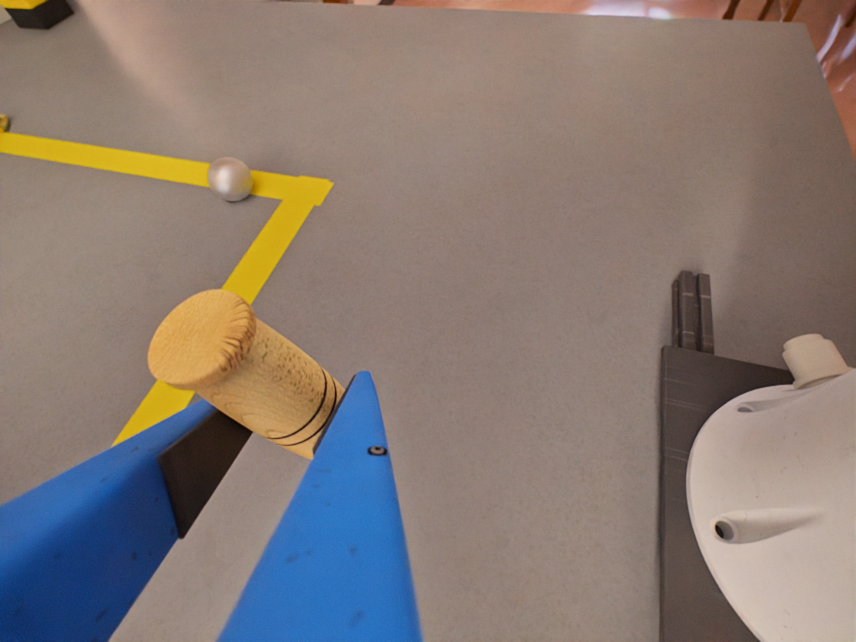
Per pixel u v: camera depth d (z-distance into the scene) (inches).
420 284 14.14
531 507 10.13
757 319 12.44
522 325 12.95
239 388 3.61
